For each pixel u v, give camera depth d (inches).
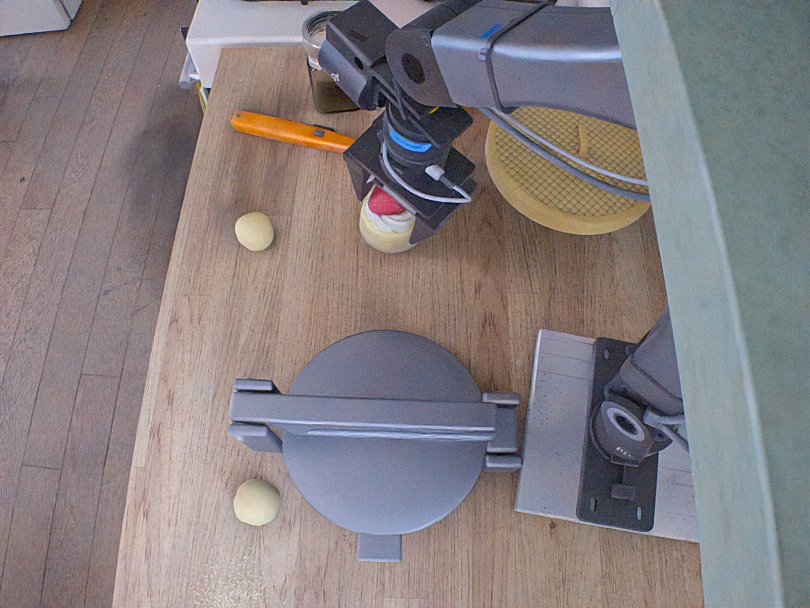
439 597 20.99
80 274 65.89
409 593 21.05
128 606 20.62
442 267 26.44
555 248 26.87
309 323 25.33
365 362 22.78
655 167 3.70
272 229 26.45
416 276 26.26
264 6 33.26
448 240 27.00
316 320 25.39
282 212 27.57
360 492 20.81
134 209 69.46
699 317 3.08
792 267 2.83
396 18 32.77
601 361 23.65
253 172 28.50
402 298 25.83
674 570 21.30
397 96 17.21
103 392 60.26
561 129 24.63
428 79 15.21
